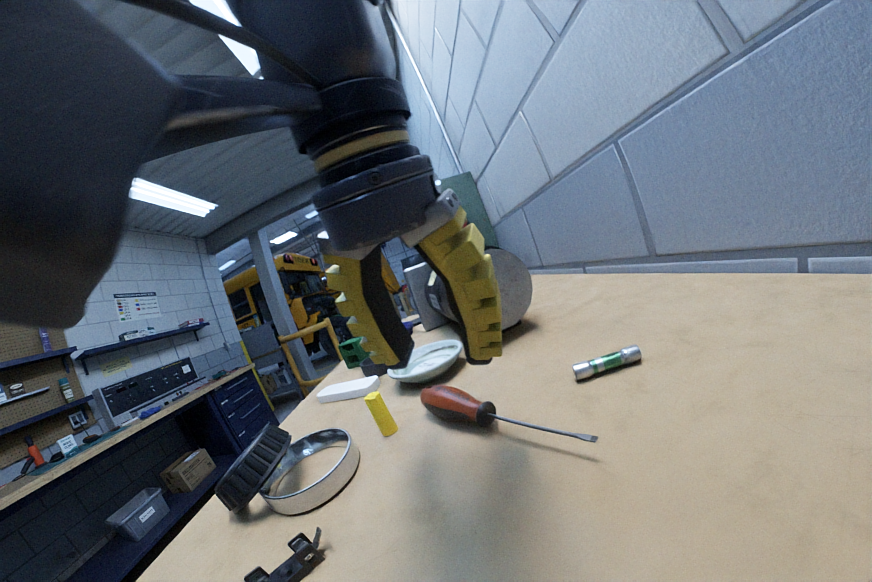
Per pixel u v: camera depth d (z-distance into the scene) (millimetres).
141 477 900
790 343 73
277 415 2784
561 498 80
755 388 70
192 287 2254
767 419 54
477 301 100
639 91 213
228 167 1732
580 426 119
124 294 1310
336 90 54
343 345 426
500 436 138
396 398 245
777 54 64
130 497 735
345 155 67
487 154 768
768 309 107
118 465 774
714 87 130
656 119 212
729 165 153
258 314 4829
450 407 160
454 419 160
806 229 98
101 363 946
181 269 2126
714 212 191
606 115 283
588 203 417
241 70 969
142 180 1105
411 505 102
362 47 50
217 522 92
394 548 76
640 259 340
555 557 56
